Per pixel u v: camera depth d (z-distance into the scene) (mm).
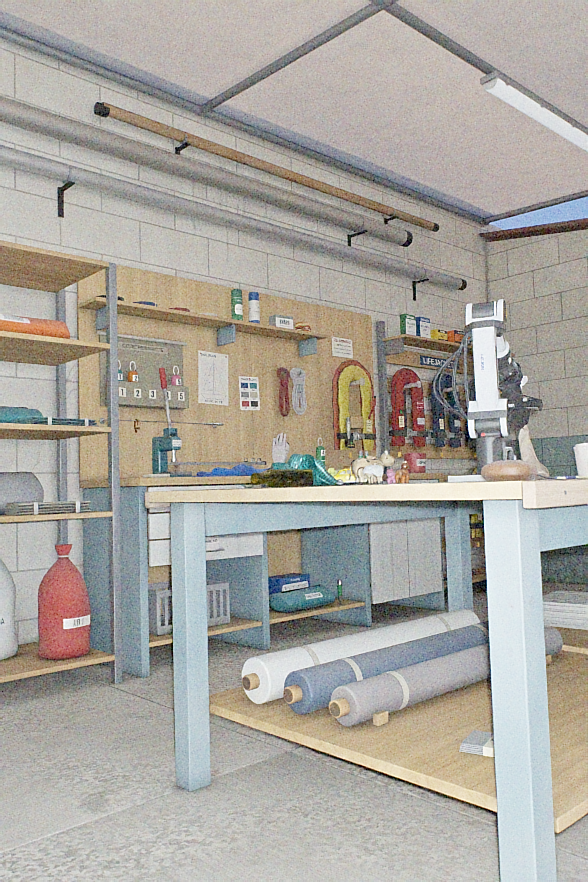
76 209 3722
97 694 2938
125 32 3503
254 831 1727
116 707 2753
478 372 1802
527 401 2112
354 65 3800
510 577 1273
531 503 1198
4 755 2281
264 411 4445
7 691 3023
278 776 2051
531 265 5941
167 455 3674
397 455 5246
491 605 1300
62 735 2453
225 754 2233
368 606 4173
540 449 5849
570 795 1370
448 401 5667
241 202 4462
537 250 5905
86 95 3803
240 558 3797
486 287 6232
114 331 3204
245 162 4409
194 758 1977
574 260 5673
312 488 1575
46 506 2992
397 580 4330
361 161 5040
